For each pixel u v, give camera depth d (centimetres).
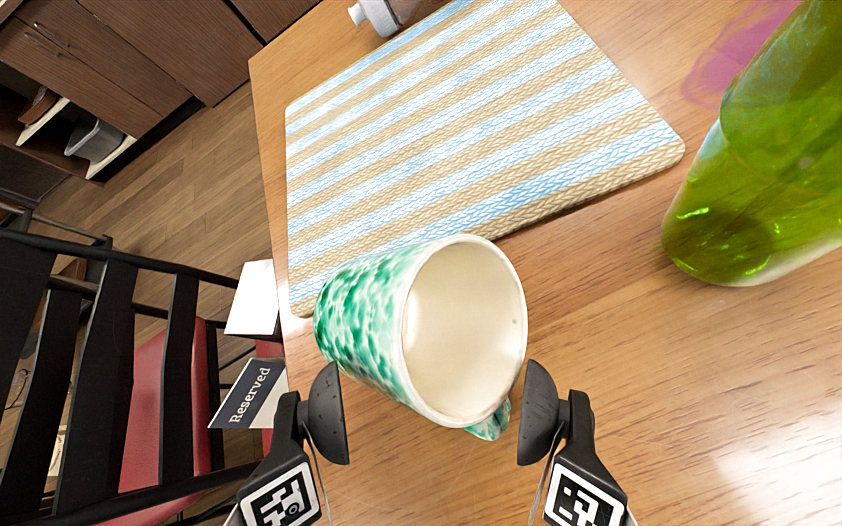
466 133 26.1
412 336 21.2
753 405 14.1
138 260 51.7
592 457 8.9
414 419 19.7
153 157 240.2
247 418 43.3
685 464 14.3
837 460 12.6
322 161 32.4
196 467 58.8
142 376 72.4
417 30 34.3
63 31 178.9
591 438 9.6
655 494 14.3
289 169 34.1
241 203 169.8
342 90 35.8
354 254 26.0
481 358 16.2
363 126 31.8
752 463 13.5
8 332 37.7
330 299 15.6
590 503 8.5
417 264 11.1
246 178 177.1
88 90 203.7
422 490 18.1
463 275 17.2
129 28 180.5
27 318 39.6
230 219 168.3
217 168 194.5
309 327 25.7
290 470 9.0
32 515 38.7
